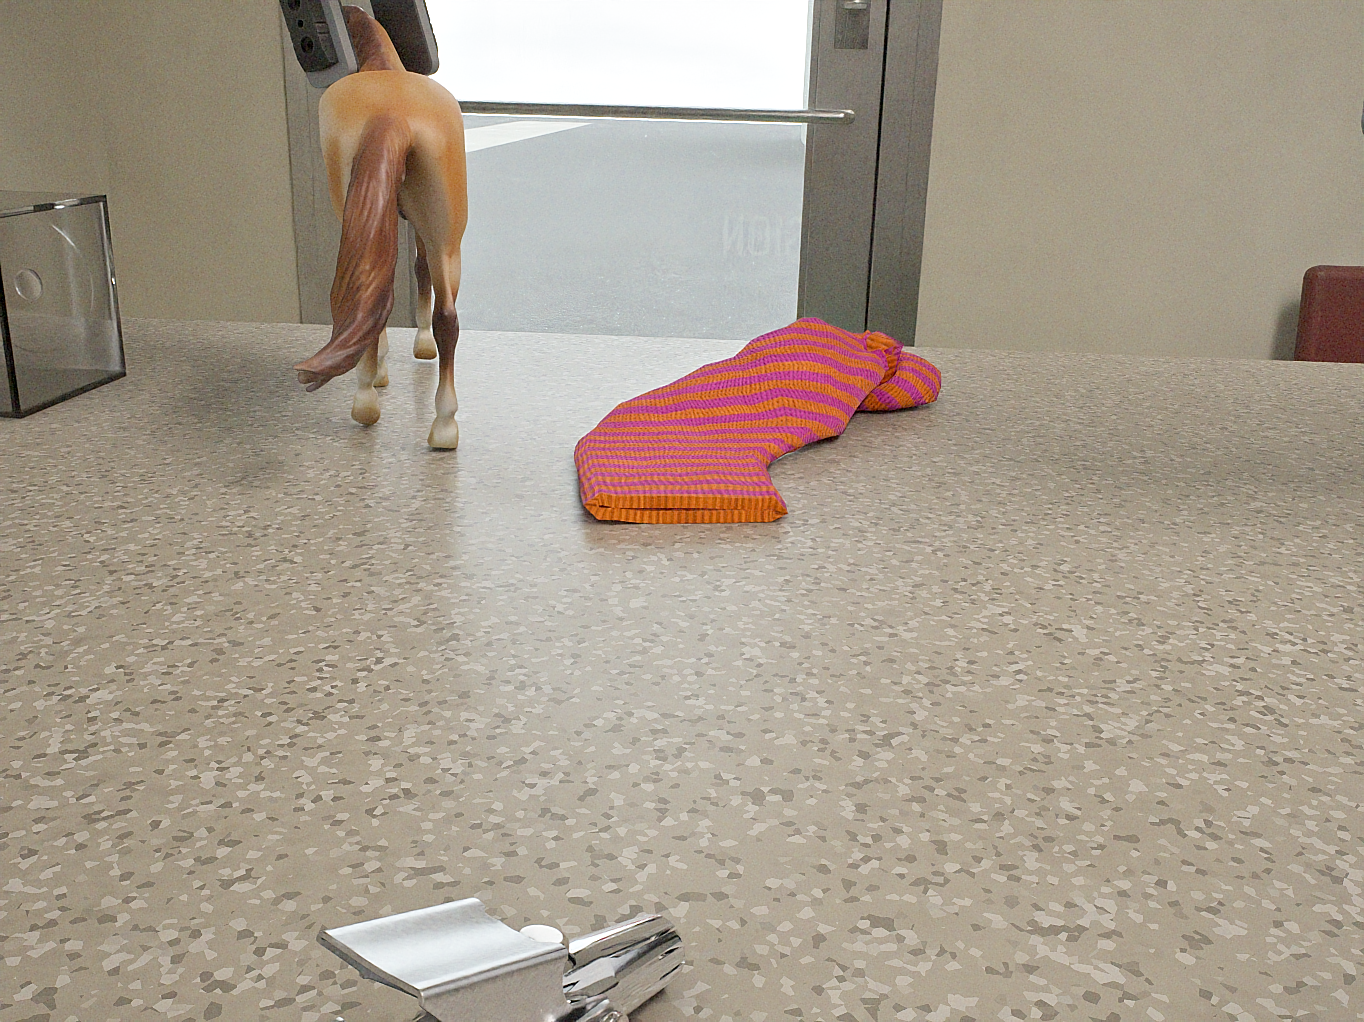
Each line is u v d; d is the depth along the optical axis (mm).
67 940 199
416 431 486
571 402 536
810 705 280
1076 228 2071
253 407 514
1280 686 295
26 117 1888
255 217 2143
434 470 439
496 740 262
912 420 522
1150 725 276
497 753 257
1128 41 1979
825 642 312
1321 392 592
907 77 2002
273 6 2037
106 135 2115
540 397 542
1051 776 254
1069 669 301
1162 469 463
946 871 222
